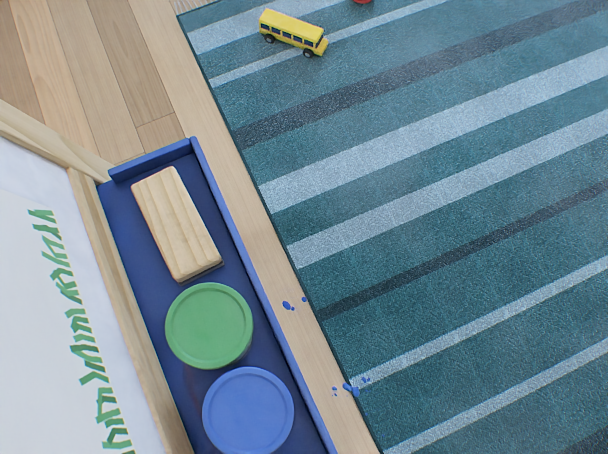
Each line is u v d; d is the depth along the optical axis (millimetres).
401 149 1058
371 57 1123
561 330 947
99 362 417
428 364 934
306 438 495
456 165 1046
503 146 1057
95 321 444
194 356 449
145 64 1132
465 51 1126
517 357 934
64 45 1152
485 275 980
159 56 1137
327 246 1001
